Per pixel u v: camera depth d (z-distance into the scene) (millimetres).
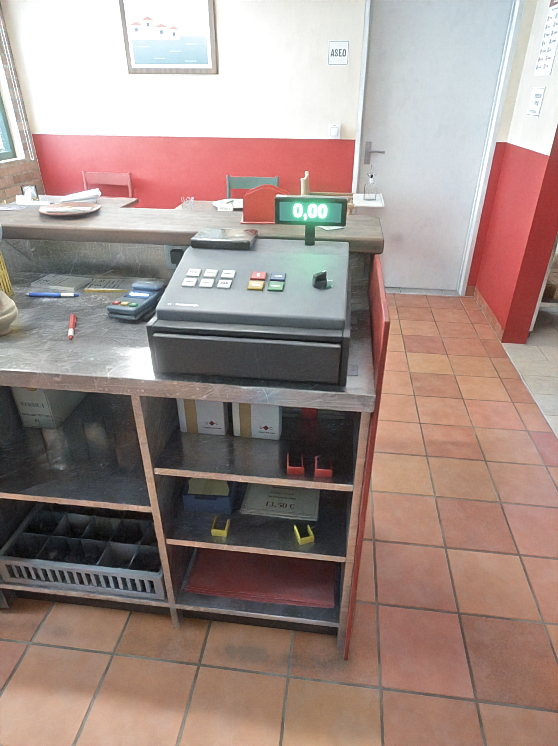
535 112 2777
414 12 3059
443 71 3195
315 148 3418
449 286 3907
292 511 1323
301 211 1060
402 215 3677
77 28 3227
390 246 3804
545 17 2736
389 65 3214
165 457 1166
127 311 1138
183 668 1343
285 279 975
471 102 3263
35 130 3583
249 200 1247
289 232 1205
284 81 3237
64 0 3158
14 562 1384
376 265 1113
